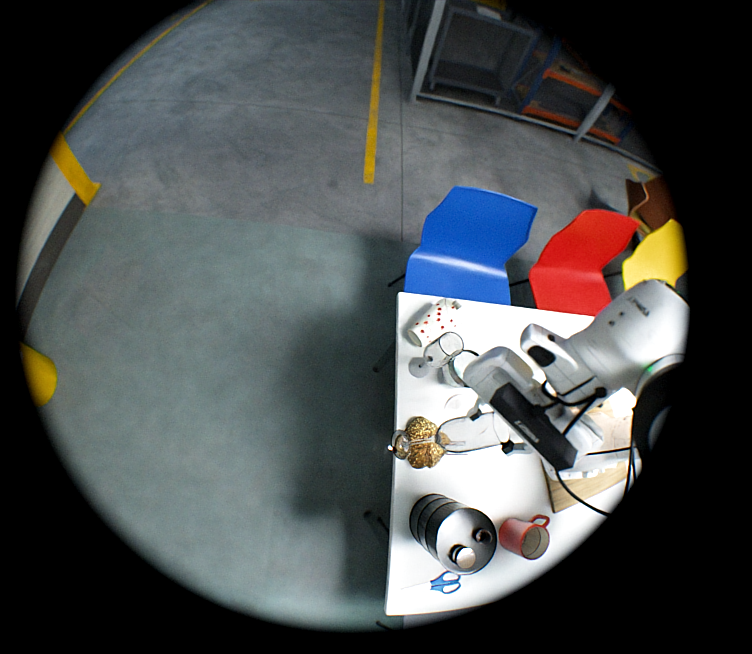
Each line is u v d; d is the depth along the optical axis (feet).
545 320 2.903
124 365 4.460
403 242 6.161
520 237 3.702
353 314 5.309
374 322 5.283
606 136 8.857
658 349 0.858
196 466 3.974
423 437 2.154
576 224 3.629
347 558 3.665
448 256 4.164
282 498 3.932
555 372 1.095
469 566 1.425
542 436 1.051
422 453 2.111
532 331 1.196
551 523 2.058
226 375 4.603
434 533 1.580
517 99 8.983
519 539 1.757
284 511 3.859
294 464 4.152
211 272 5.376
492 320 2.835
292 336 5.006
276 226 5.994
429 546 1.619
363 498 4.043
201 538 3.558
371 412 4.598
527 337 1.157
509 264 6.219
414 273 4.015
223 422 4.292
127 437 4.001
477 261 4.159
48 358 4.226
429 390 2.471
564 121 8.475
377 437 4.442
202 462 4.009
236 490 3.905
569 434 1.162
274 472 4.073
